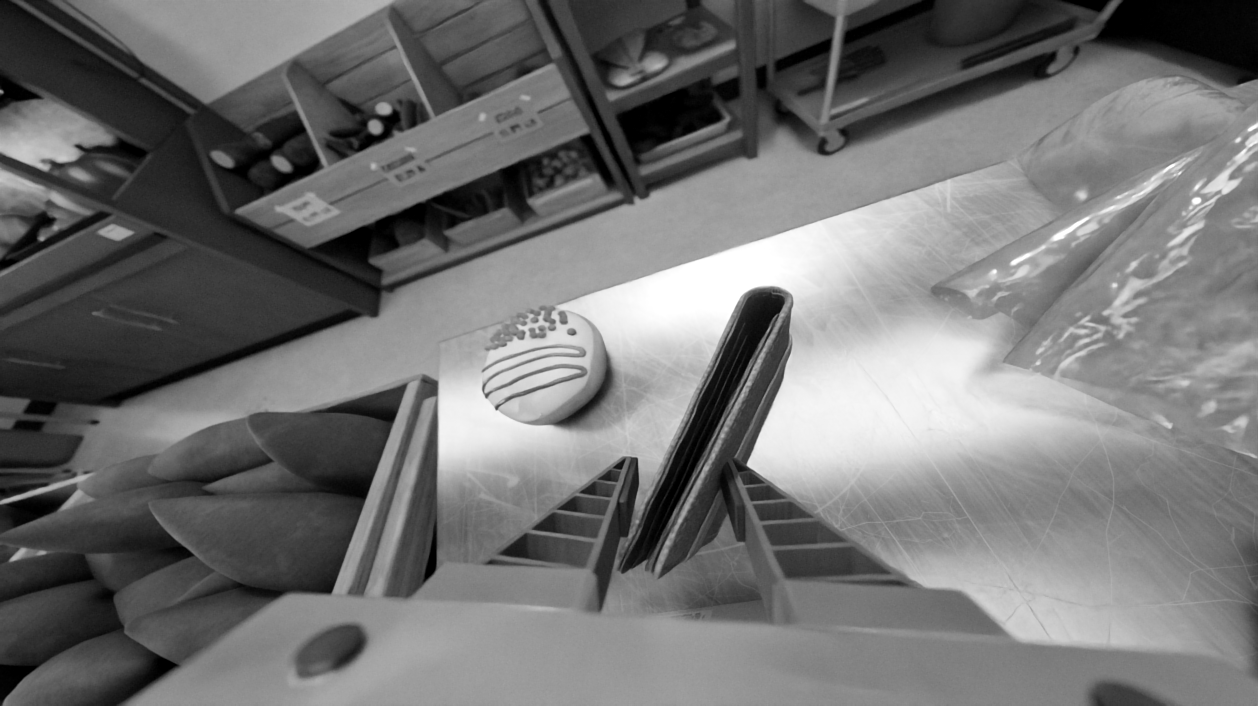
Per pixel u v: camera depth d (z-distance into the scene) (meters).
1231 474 0.125
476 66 1.339
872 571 0.066
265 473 0.272
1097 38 1.202
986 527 0.138
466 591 0.058
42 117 1.244
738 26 1.011
